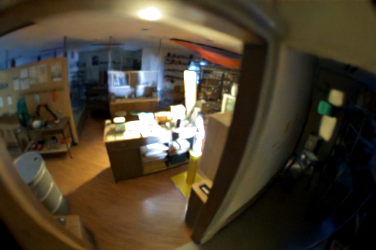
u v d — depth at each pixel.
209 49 4.459
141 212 1.427
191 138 2.447
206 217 0.840
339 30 0.169
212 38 2.568
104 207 1.328
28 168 0.648
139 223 1.250
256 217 1.356
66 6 0.143
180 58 5.283
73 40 2.288
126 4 0.212
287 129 0.985
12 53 1.129
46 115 1.873
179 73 5.480
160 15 0.298
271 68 0.466
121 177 1.844
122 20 1.528
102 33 2.170
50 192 0.782
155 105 3.852
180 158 2.459
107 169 2.070
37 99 1.597
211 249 0.965
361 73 0.712
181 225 1.315
